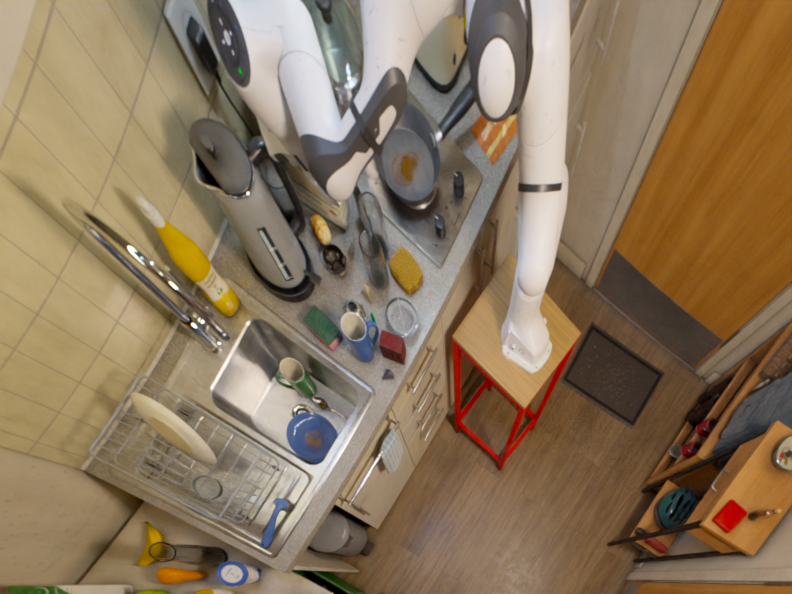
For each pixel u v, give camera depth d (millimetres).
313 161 777
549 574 2188
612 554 2224
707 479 1878
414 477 2058
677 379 2191
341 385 1193
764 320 1819
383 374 1152
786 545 1324
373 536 2054
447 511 2091
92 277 928
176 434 980
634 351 2152
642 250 1839
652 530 1963
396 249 1137
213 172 891
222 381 1121
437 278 1154
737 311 1850
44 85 805
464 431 2072
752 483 1378
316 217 1072
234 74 738
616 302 2097
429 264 1149
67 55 815
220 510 1132
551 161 826
